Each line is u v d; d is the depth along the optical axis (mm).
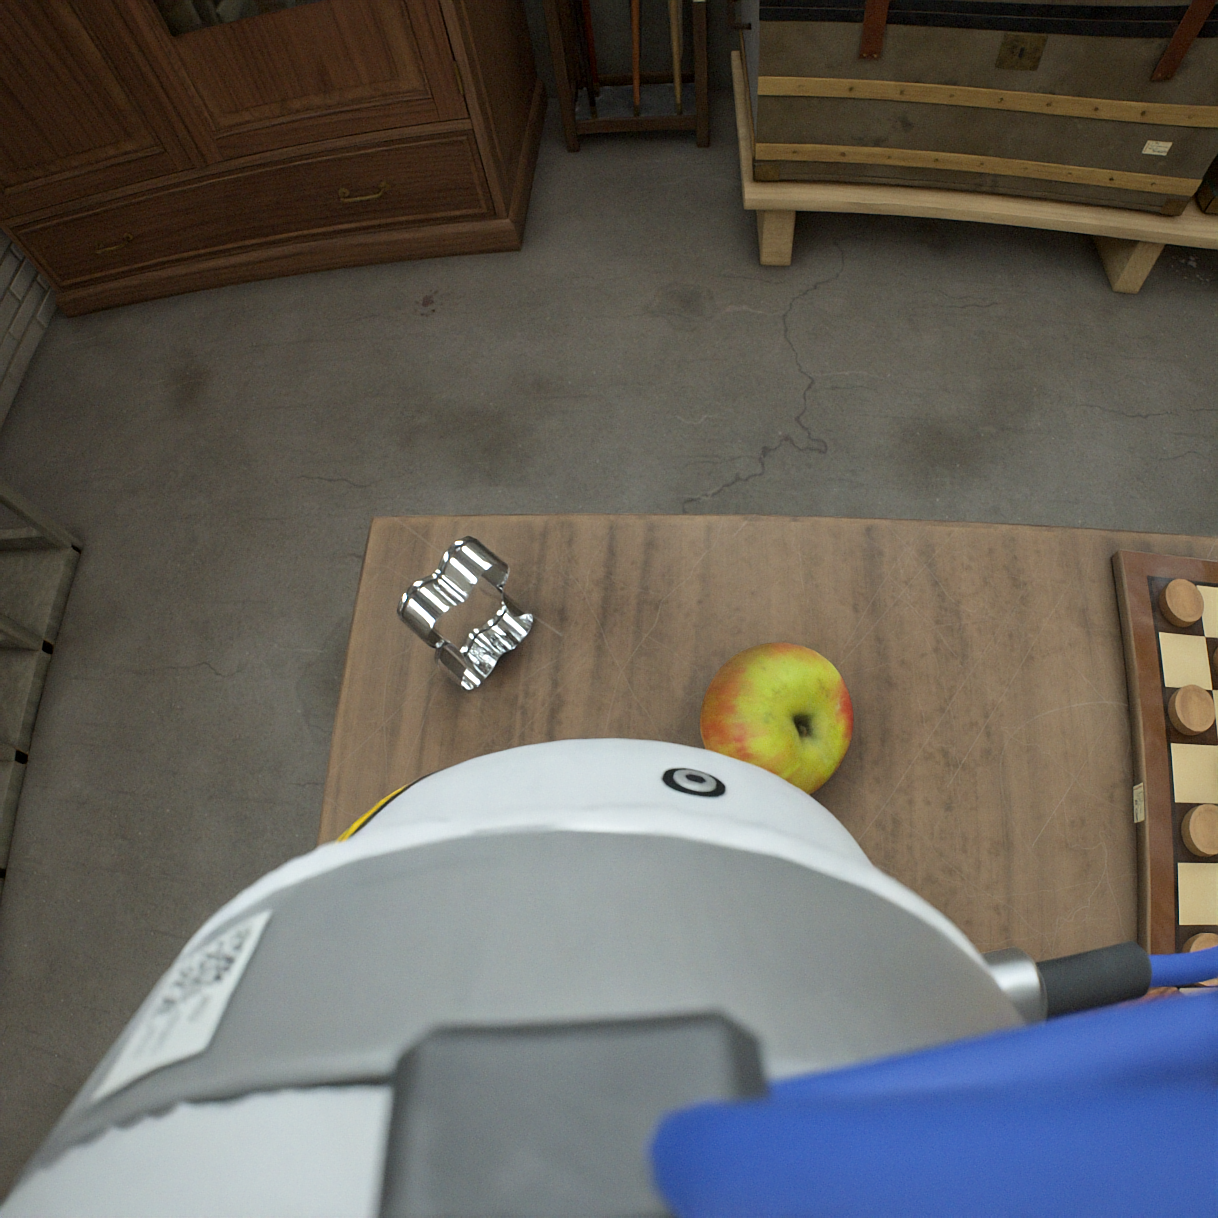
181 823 1248
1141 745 383
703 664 441
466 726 444
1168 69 970
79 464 1566
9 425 1658
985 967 51
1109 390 1331
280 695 1307
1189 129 1057
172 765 1286
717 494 1341
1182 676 391
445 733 444
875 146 1217
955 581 440
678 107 1623
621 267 1553
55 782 1303
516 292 1560
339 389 1526
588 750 93
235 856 1218
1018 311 1416
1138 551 421
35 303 1711
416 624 375
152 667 1359
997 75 1042
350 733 451
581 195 1651
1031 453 1302
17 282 1637
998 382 1361
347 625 1337
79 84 1172
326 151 1368
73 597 1440
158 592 1414
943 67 1048
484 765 94
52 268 1612
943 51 1022
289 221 1537
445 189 1465
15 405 1681
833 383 1395
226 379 1584
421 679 457
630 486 1365
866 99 1130
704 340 1460
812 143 1232
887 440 1342
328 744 1266
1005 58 1010
